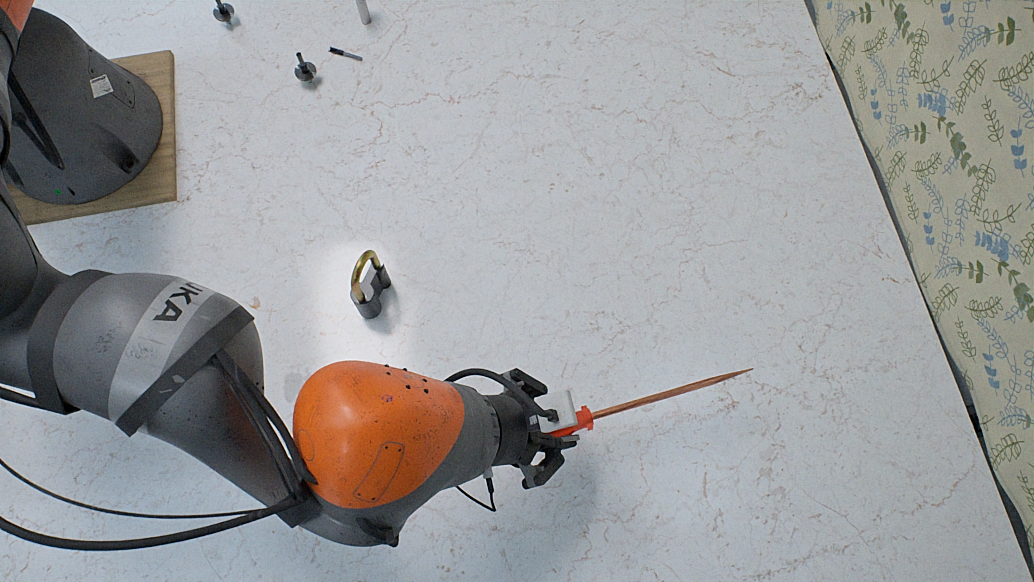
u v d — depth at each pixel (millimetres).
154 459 998
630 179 1142
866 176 1142
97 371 612
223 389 635
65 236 1114
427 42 1234
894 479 984
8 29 786
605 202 1129
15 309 659
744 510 971
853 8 1125
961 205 968
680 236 1108
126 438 1008
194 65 1221
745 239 1106
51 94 977
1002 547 953
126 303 622
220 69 1218
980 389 1001
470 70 1214
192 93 1202
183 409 620
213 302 656
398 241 1108
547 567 948
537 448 849
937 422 1010
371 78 1210
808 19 1247
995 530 960
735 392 1026
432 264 1095
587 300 1074
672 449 999
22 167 1060
